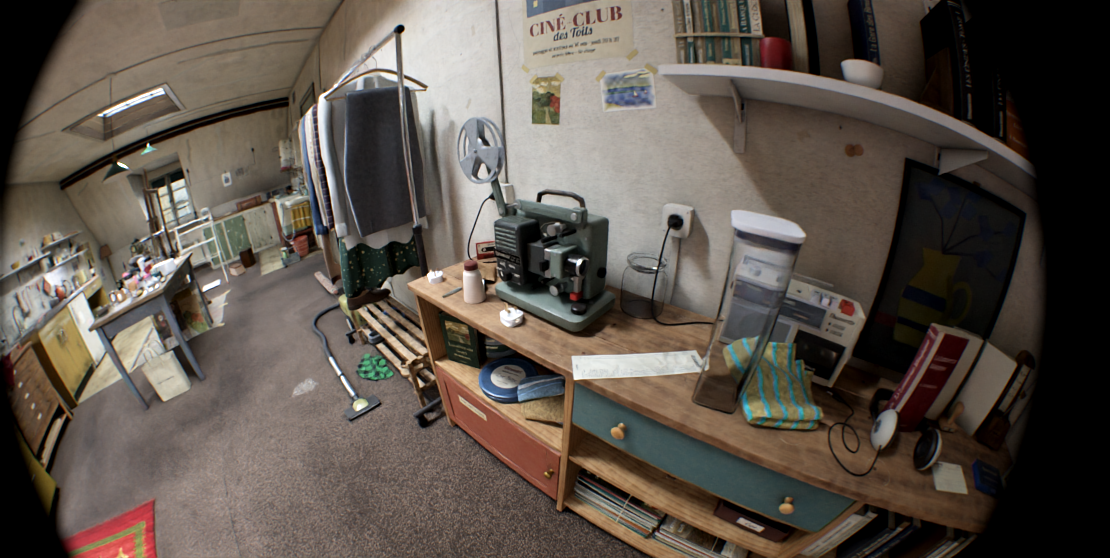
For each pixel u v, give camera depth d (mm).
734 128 515
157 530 419
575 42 669
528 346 659
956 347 153
